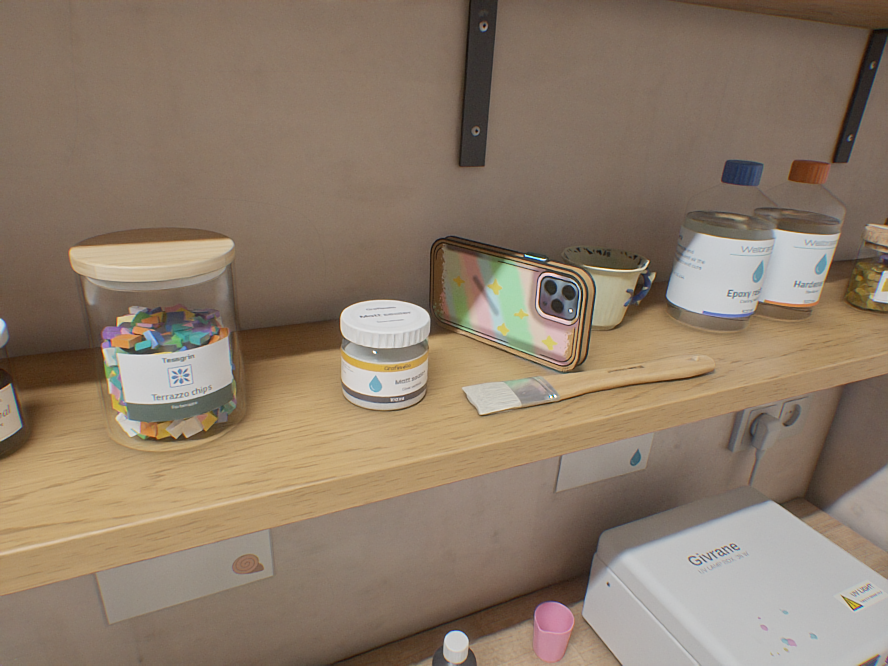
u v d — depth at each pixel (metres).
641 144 0.602
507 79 0.514
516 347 0.472
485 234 0.564
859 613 0.614
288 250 0.489
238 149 0.444
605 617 0.716
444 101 0.497
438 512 0.678
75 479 0.309
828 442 0.996
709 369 0.459
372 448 0.349
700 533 0.712
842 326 0.581
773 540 0.707
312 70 0.445
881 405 0.914
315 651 0.679
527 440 0.374
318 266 0.505
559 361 0.447
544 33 0.512
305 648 0.670
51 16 0.370
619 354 0.491
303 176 0.472
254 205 0.464
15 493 0.297
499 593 0.783
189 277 0.308
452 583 0.735
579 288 0.418
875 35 0.676
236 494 0.305
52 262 0.421
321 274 0.509
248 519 0.308
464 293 0.494
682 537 0.703
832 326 0.579
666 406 0.421
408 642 0.726
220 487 0.310
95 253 0.304
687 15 0.566
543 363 0.458
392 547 0.668
